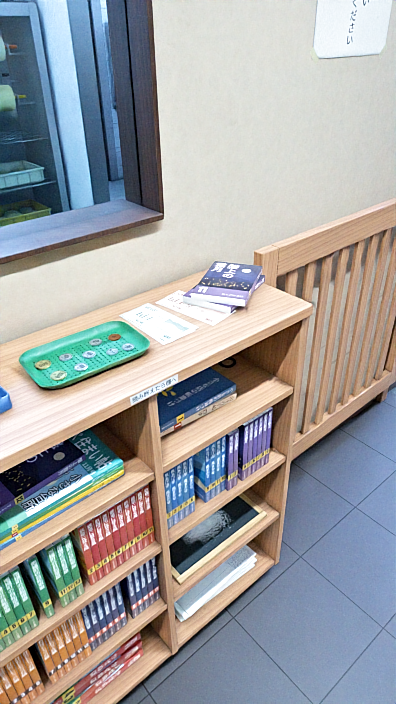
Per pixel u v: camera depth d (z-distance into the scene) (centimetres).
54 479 85.7
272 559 149.2
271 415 114.4
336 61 119.7
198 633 139.0
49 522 82.6
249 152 113.3
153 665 124.8
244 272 108.5
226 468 112.1
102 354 86.5
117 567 99.6
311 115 121.7
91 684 116.0
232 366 119.9
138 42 88.7
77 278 97.2
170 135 97.7
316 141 126.8
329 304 164.5
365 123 137.1
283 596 147.6
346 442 202.1
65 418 72.9
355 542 162.7
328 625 140.2
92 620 102.2
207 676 129.7
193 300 101.8
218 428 101.4
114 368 83.5
